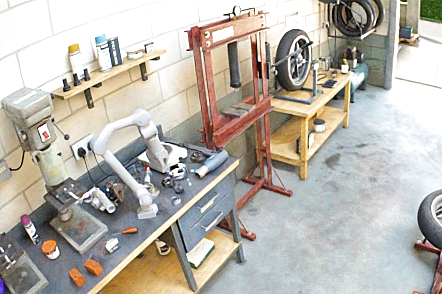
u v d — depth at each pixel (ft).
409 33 25.860
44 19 3.936
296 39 9.032
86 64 5.012
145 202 4.772
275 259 7.913
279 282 7.318
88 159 5.598
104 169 5.926
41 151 3.751
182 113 7.638
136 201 5.311
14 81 3.815
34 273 3.737
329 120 12.369
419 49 24.991
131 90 6.119
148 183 5.452
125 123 4.208
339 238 8.373
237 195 10.056
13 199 4.240
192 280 6.114
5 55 3.519
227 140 7.342
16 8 3.388
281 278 7.414
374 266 7.495
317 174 10.767
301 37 9.277
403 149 11.809
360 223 8.777
